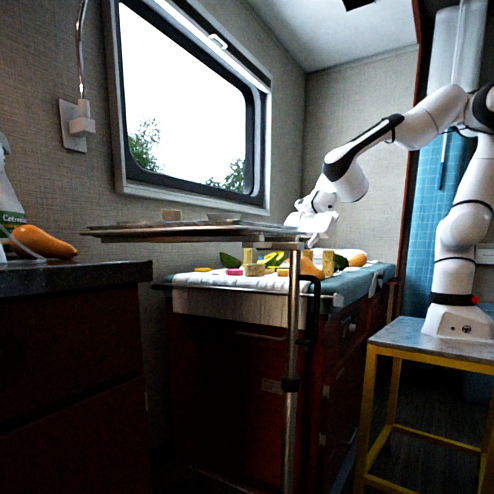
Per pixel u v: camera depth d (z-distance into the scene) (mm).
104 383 601
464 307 1021
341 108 2158
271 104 1796
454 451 1498
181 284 1127
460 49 1664
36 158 861
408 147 992
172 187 1287
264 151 1860
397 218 2118
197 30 1253
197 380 1282
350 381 1303
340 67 2114
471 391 1949
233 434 1241
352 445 1546
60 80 888
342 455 1350
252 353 1127
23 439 467
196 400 1306
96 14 951
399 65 1954
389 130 951
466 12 1627
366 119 2098
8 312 432
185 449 1396
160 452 1418
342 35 1818
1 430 455
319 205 1104
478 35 1625
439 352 931
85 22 926
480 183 943
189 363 1287
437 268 1058
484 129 923
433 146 1816
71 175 946
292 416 771
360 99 2093
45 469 500
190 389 1311
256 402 1158
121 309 589
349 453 1486
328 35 1818
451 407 1905
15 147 817
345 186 1036
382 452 1494
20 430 462
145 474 690
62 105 891
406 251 2216
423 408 1896
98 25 960
